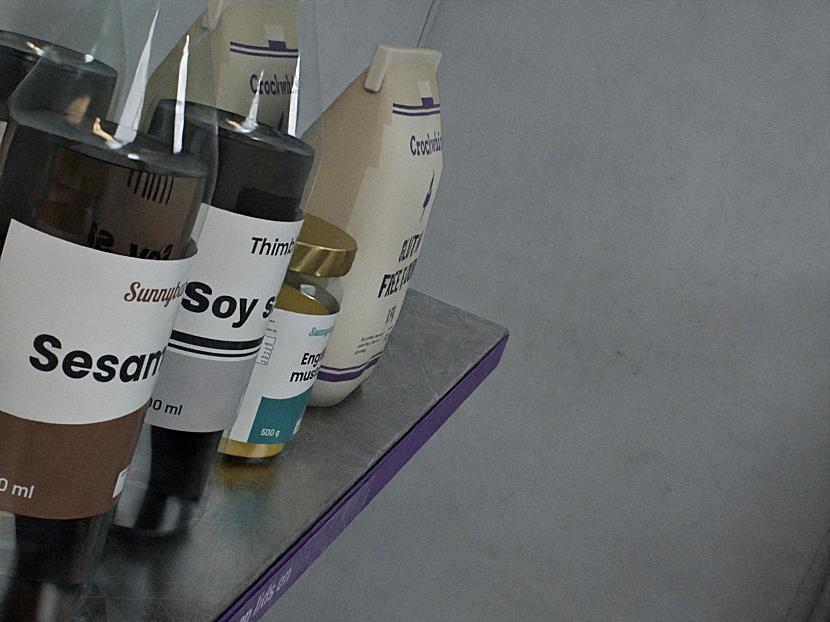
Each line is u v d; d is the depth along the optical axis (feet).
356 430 2.640
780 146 5.606
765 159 5.629
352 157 2.527
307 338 2.244
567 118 5.798
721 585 5.958
